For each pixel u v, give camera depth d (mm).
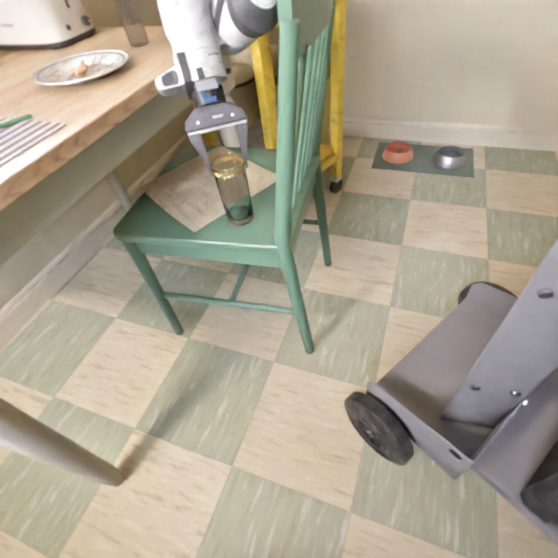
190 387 1028
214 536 783
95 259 1450
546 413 766
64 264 1355
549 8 1321
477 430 763
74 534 811
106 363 1110
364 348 1060
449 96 1647
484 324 935
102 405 1017
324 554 744
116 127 659
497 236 1320
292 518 792
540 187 1488
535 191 1473
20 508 858
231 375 1042
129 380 1063
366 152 1808
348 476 837
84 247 1426
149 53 789
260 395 992
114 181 1409
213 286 1287
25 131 554
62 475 899
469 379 633
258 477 854
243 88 1695
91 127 564
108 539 798
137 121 704
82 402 1029
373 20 1529
